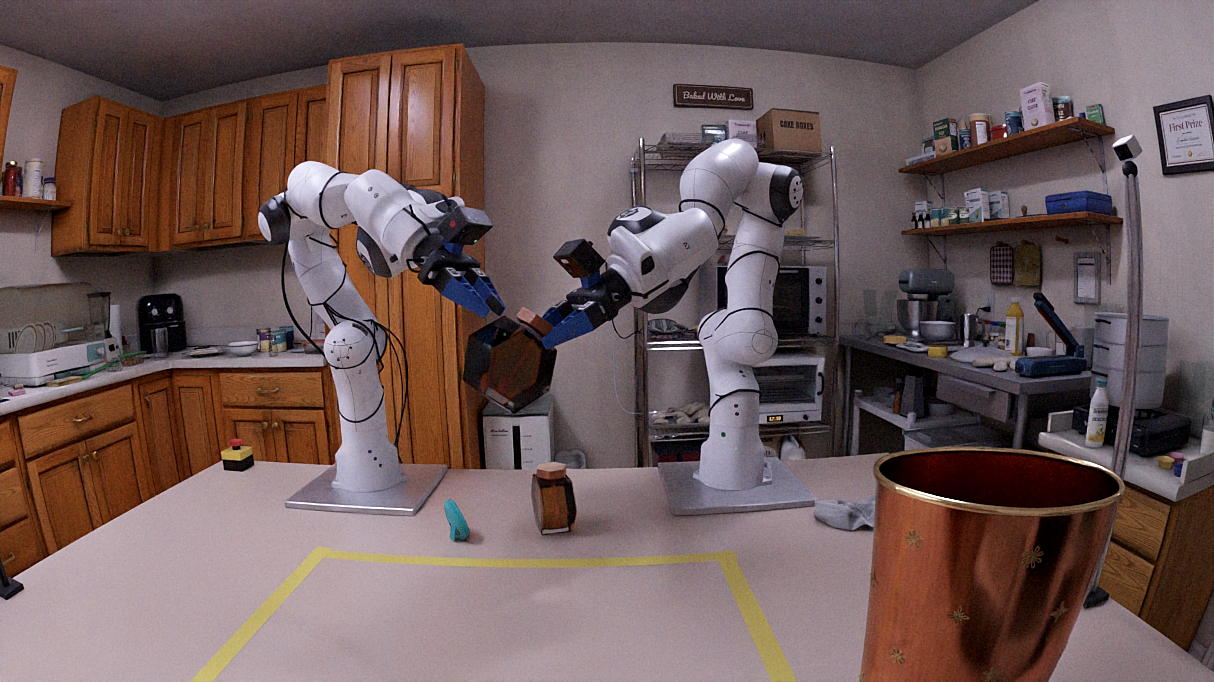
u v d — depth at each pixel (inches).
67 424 61.40
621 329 117.41
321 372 92.45
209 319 114.13
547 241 115.03
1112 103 57.02
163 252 103.51
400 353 91.77
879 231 116.82
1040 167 77.34
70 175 74.81
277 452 92.93
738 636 28.84
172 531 38.21
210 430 92.89
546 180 113.67
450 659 27.00
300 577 34.20
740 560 37.91
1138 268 22.59
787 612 30.77
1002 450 18.26
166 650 23.17
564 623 30.91
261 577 33.45
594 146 113.20
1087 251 68.26
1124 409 23.93
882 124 114.20
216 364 90.24
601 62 111.24
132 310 104.49
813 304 101.02
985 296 97.26
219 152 97.97
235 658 24.18
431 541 41.50
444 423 93.58
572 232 114.99
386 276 37.02
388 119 87.83
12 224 64.24
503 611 32.11
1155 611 35.98
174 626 25.64
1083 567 12.76
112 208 83.51
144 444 81.88
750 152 43.21
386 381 92.19
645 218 35.70
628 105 112.45
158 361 88.33
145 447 82.09
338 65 85.94
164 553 34.29
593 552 40.14
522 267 115.43
